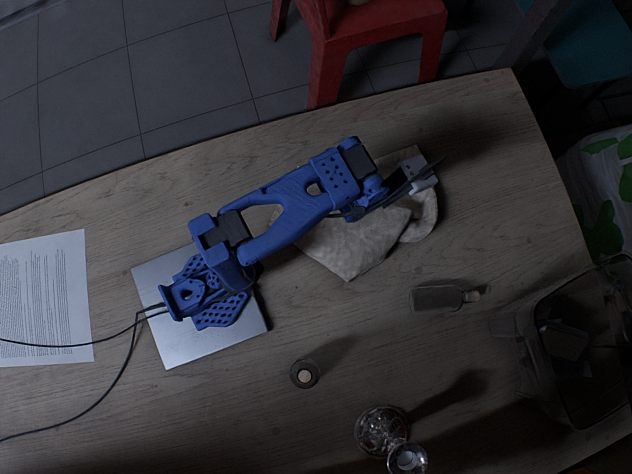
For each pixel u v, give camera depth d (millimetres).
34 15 1651
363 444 635
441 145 739
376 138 740
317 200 450
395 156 729
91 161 1511
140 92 1562
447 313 687
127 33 1616
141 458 640
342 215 494
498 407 659
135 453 641
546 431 650
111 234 707
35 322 677
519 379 667
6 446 634
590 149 1066
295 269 698
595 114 1568
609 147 1048
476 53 1605
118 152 1517
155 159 731
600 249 1117
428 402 661
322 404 661
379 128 743
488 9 1651
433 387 666
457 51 1604
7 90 1575
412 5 1150
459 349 677
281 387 665
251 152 733
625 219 1014
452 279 697
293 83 1568
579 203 1168
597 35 1199
